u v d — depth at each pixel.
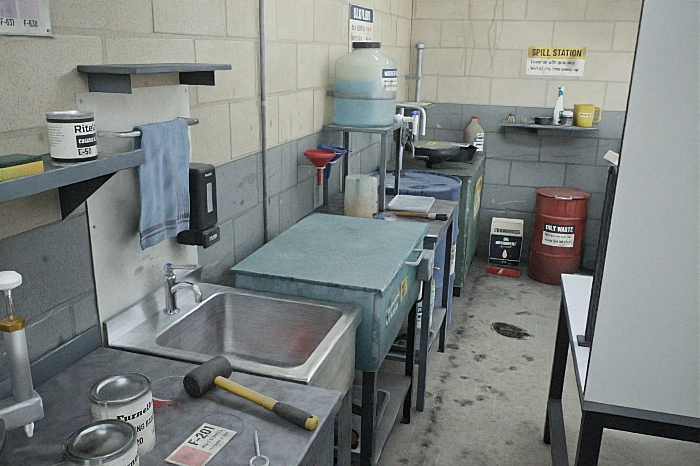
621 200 1.398
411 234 2.366
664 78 1.307
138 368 1.424
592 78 4.376
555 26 4.356
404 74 4.595
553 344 3.508
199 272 1.953
